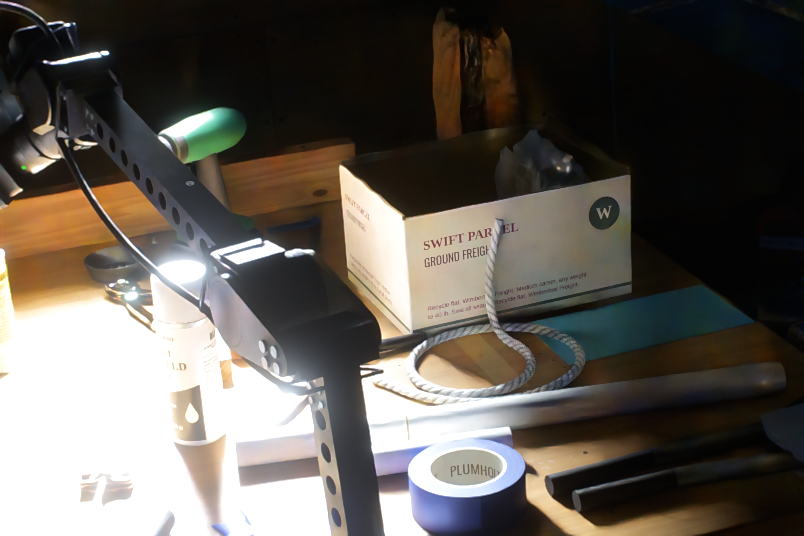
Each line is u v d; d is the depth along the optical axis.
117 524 1.722
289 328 1.260
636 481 1.693
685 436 1.818
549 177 2.159
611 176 2.167
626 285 2.179
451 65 2.445
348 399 1.248
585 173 2.240
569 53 4.388
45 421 1.951
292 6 4.087
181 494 1.771
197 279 1.807
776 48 2.652
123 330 2.179
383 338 2.104
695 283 2.202
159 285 1.803
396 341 2.060
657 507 1.685
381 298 2.169
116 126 1.497
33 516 1.749
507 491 1.647
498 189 2.231
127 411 1.961
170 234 2.497
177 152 2.236
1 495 1.794
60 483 1.811
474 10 4.254
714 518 1.659
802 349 3.051
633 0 3.022
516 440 1.834
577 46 4.389
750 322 2.077
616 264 2.162
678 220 4.685
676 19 2.877
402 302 2.089
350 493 1.263
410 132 4.312
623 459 1.736
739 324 2.074
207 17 4.025
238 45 4.075
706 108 4.589
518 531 1.660
